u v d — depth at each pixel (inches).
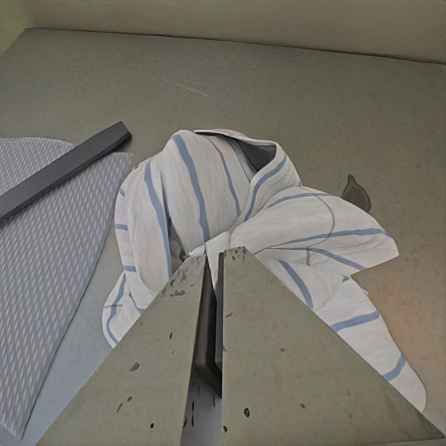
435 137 5.42
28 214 6.81
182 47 8.32
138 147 6.97
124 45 9.05
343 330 3.50
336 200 3.84
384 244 4.19
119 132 6.95
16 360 5.30
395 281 4.53
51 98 8.69
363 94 6.22
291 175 4.20
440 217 4.79
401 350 4.12
